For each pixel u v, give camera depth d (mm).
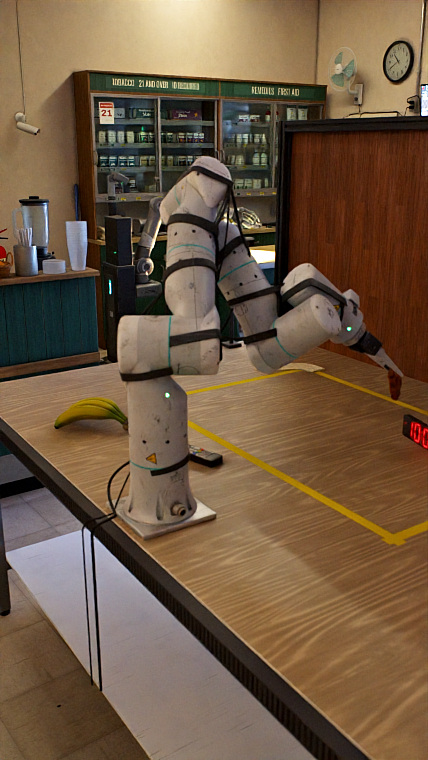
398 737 984
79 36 5601
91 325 3484
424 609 1256
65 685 2299
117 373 2547
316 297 1576
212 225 1529
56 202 5842
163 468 1484
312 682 1084
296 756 1745
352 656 1140
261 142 6579
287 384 2437
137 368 1425
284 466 1814
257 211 6967
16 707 2208
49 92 5584
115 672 2020
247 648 1161
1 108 5417
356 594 1297
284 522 1544
